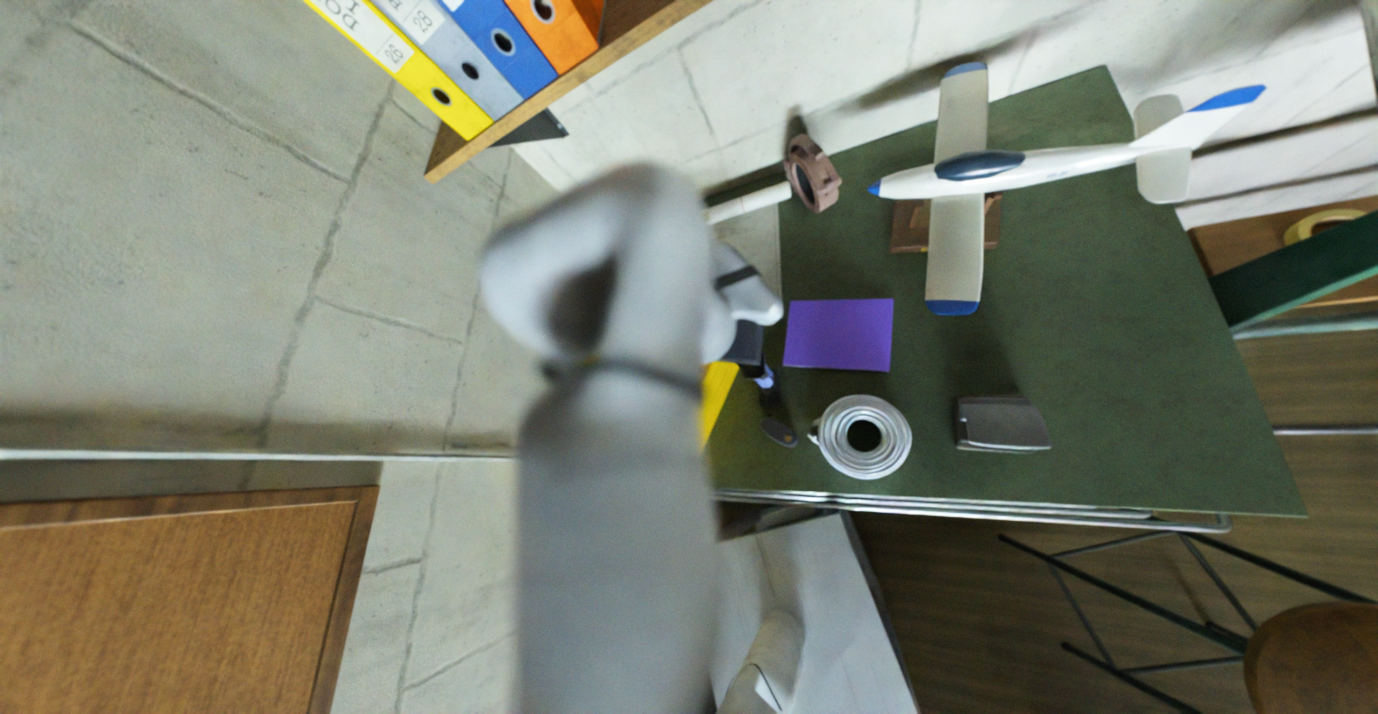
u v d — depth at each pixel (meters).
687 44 0.616
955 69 0.605
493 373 0.749
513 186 0.835
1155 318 0.502
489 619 0.685
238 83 0.422
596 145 0.833
